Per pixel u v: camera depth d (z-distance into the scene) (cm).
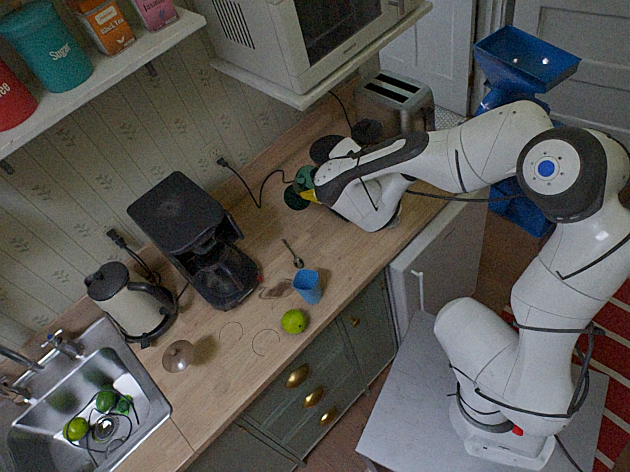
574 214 54.4
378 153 75.5
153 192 115.2
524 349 62.5
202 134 133.3
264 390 120.5
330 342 135.5
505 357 66.2
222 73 127.5
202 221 105.1
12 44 79.7
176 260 102.3
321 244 133.7
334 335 135.0
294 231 139.0
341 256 129.6
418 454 95.8
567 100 227.2
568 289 57.6
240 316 124.8
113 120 112.2
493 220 232.2
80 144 109.4
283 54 93.6
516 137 61.6
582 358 66.0
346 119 166.0
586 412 93.4
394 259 132.8
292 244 136.1
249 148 149.2
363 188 83.0
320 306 121.2
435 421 99.0
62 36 82.1
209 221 104.6
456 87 270.2
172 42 92.8
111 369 134.8
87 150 111.4
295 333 114.5
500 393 65.8
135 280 116.0
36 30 77.9
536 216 212.6
